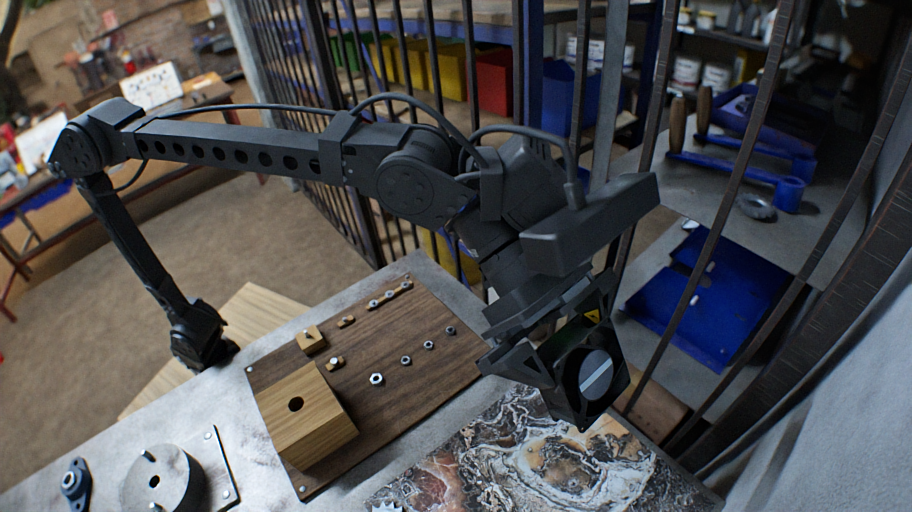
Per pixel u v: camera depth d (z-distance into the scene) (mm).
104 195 390
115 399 1423
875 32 1276
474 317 658
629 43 2355
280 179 2844
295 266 2024
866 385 225
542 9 501
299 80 1534
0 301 1784
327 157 306
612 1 446
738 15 1645
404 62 747
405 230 1936
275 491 453
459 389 548
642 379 624
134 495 395
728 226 504
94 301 1969
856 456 177
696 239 677
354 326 654
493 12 548
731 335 702
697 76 2047
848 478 169
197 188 2954
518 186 288
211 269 2082
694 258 700
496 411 523
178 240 2369
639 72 2423
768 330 384
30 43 6436
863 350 272
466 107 984
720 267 659
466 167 325
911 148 198
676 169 633
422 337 625
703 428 1033
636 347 823
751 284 618
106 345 1681
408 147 298
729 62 2098
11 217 3270
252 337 788
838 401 265
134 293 1988
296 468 454
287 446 421
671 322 514
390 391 554
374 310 678
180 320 575
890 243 227
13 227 3170
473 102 640
